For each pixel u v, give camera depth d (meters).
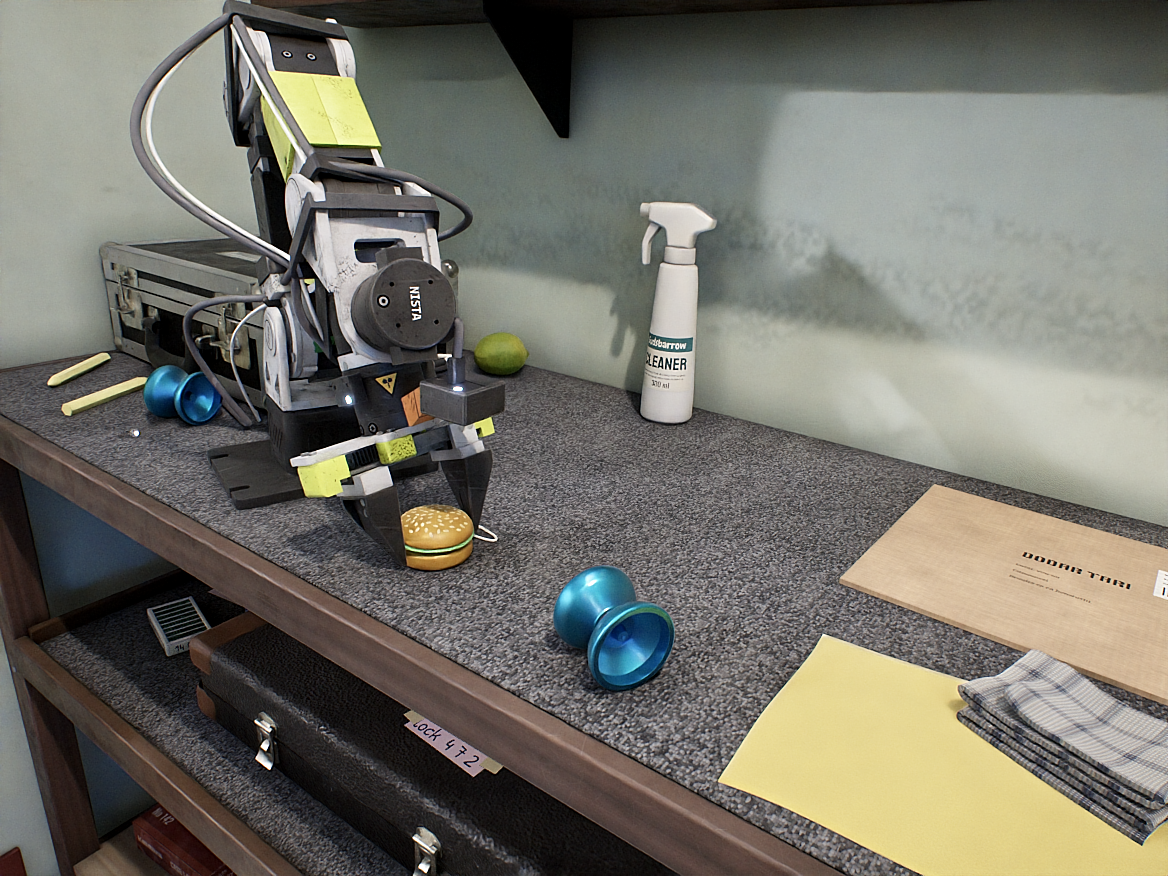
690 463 0.796
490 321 1.131
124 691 0.920
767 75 0.818
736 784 0.399
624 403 0.965
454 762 0.708
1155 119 0.647
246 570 0.574
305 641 0.550
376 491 0.548
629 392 1.008
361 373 0.556
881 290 0.807
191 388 0.831
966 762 0.422
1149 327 0.685
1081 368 0.722
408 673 0.487
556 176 1.002
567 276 1.032
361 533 0.627
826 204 0.817
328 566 0.578
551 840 0.635
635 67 0.901
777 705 0.456
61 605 1.110
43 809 1.160
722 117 0.857
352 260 0.524
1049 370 0.738
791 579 0.592
